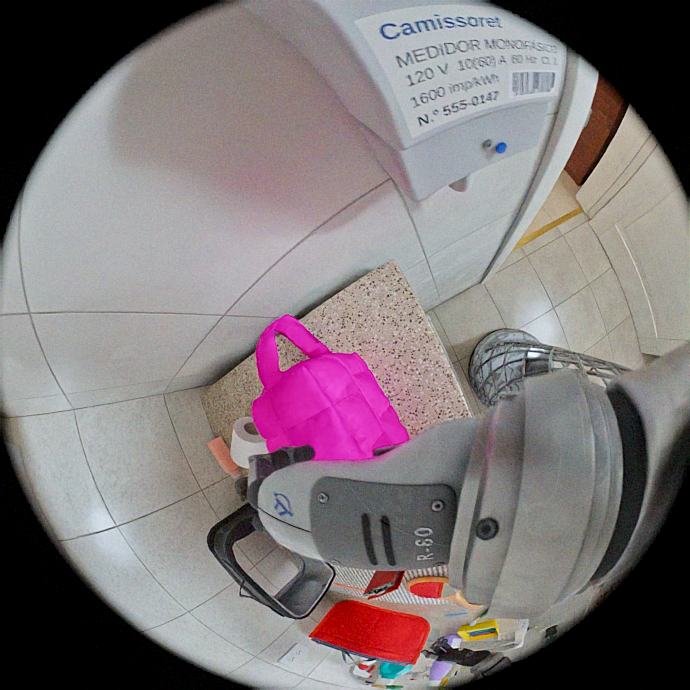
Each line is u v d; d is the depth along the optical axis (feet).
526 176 0.651
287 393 0.570
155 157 0.182
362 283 0.928
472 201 0.785
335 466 0.200
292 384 0.574
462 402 0.772
